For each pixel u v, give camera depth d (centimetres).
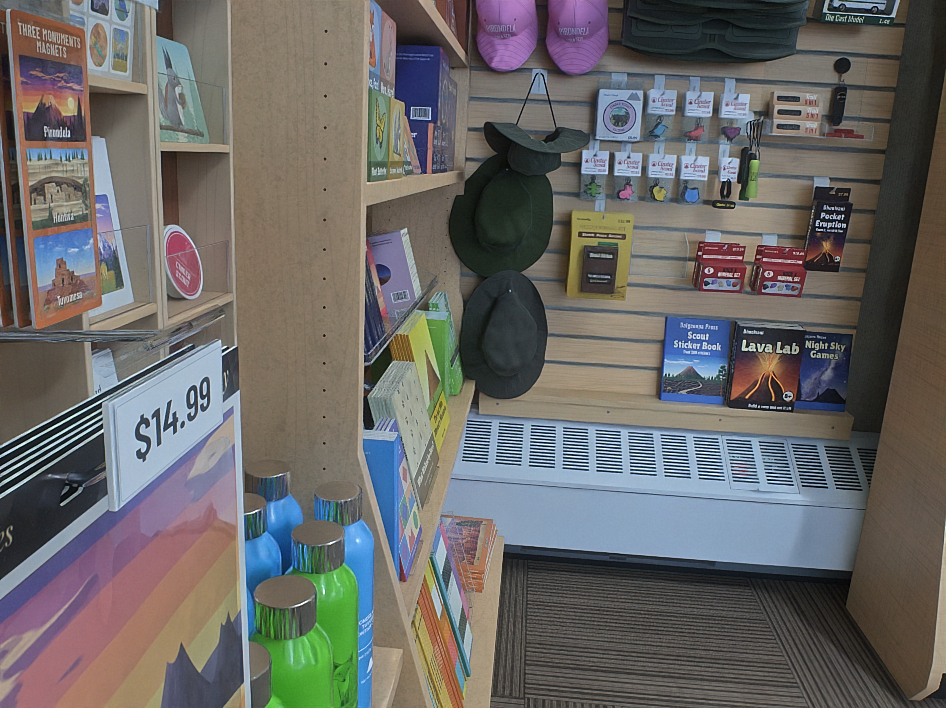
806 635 182.4
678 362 204.2
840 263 197.5
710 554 195.8
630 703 156.6
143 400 22.0
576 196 199.4
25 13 41.1
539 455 218.9
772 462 205.6
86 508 26.3
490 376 202.4
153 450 22.8
